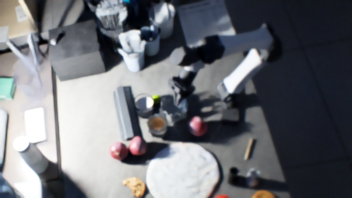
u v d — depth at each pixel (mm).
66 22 2292
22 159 1822
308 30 2958
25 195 1815
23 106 2115
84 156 1900
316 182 2482
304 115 2685
